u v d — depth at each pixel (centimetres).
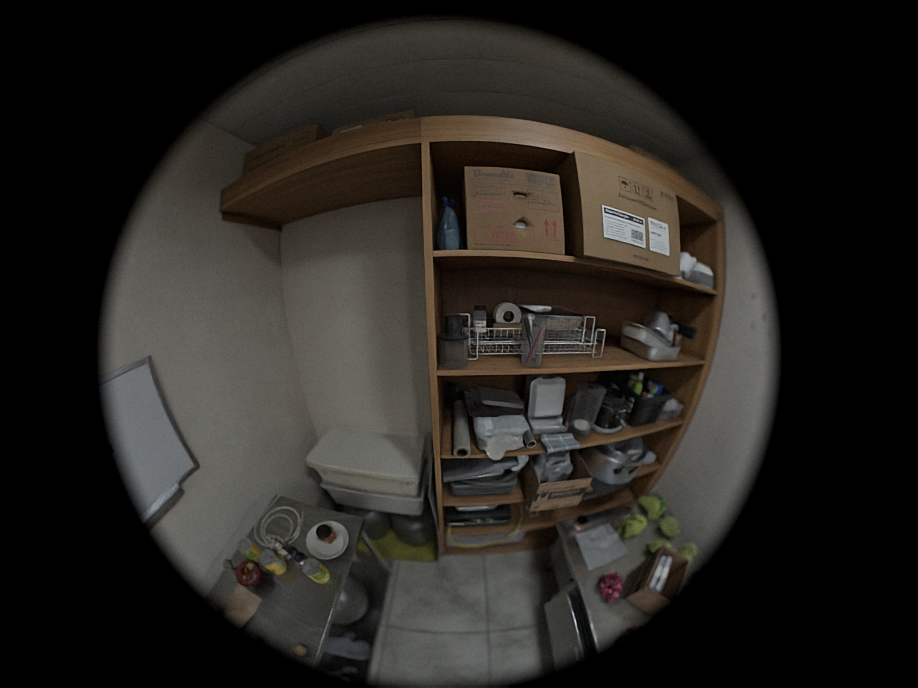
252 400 88.4
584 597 44.0
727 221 35.5
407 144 49.2
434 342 69.3
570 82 34.2
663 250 48.0
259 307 94.2
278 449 103.1
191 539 30.6
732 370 48.0
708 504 43.7
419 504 115.5
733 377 47.0
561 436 85.8
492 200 54.8
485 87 48.4
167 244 34.8
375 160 56.7
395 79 43.1
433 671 37.3
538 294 105.4
